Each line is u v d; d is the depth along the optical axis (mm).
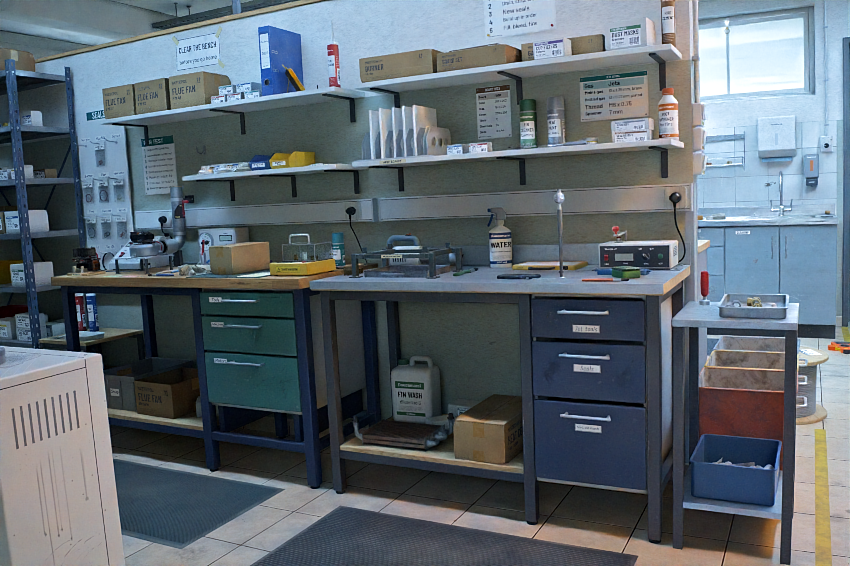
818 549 2280
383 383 3465
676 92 2728
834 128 5628
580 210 2907
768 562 2225
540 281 2474
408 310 3357
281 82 3307
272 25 3502
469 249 3161
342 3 3317
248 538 2586
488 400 2917
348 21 3315
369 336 3379
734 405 2607
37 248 4488
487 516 2680
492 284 2506
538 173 3006
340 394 2933
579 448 2470
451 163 3174
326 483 3074
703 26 6063
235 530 2656
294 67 3388
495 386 3209
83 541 1738
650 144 2521
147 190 3995
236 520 2742
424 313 3322
